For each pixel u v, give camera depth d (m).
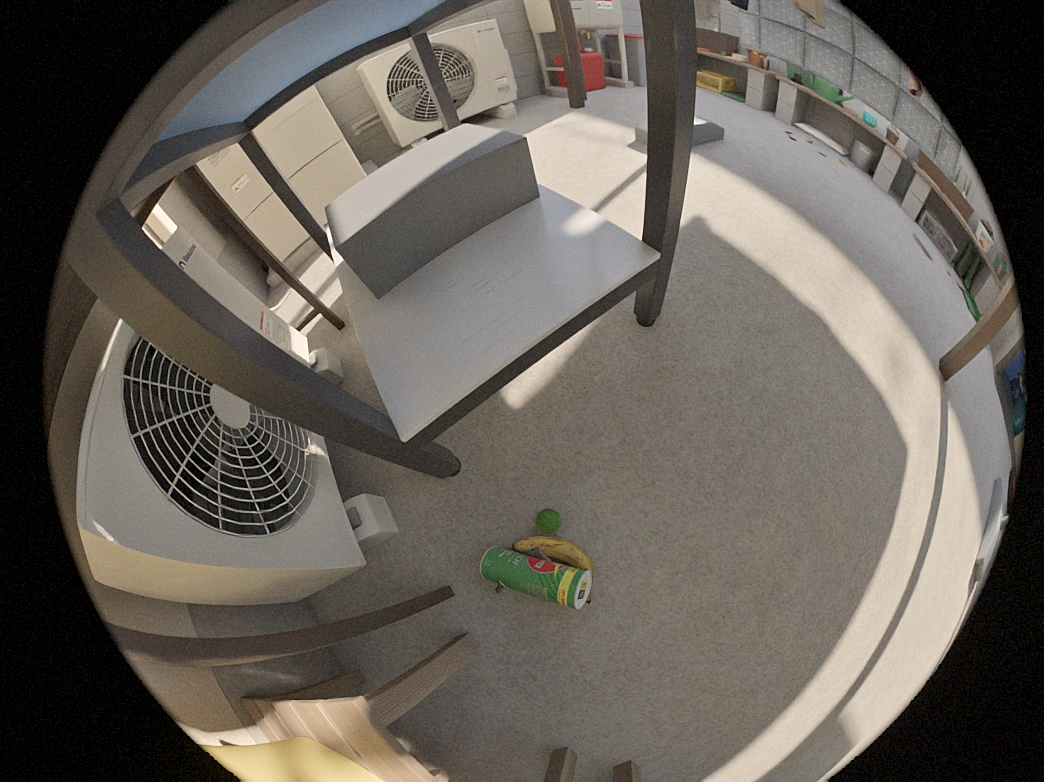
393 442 0.389
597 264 0.459
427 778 0.107
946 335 0.389
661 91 0.218
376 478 0.633
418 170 0.454
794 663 0.280
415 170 0.458
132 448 0.115
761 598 0.383
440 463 0.522
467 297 0.478
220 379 0.163
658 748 0.266
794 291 0.625
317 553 0.362
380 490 0.619
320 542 0.386
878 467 0.395
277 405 0.224
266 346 0.207
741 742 0.204
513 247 0.509
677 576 0.449
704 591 0.423
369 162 1.418
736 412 0.546
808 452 0.473
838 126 0.883
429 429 0.422
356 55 0.352
